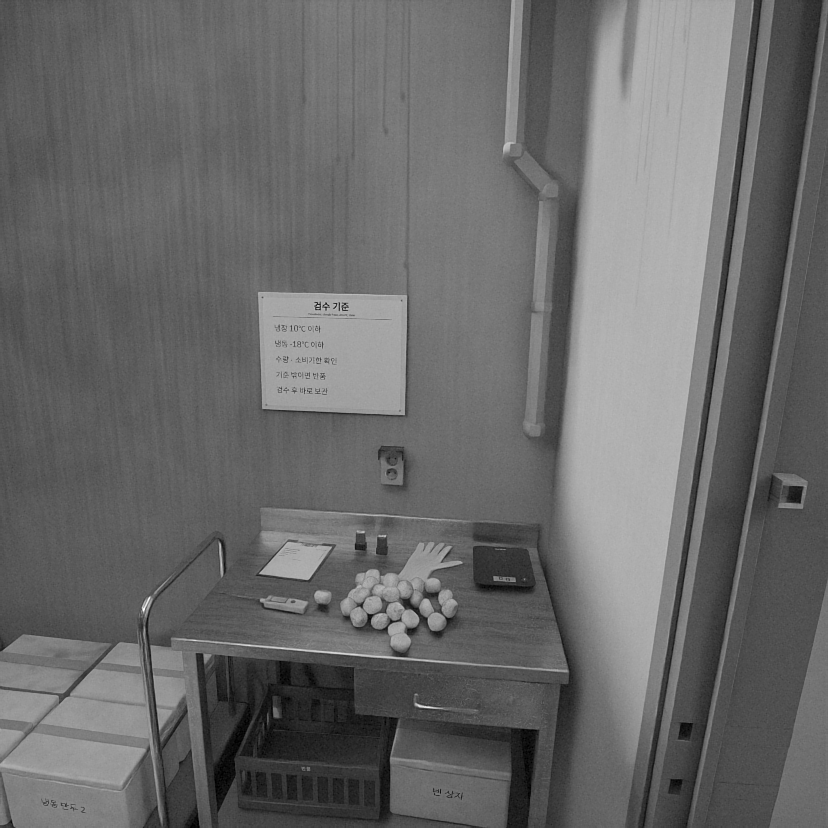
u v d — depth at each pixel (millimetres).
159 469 1804
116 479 1828
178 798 1563
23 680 1723
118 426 1784
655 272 843
